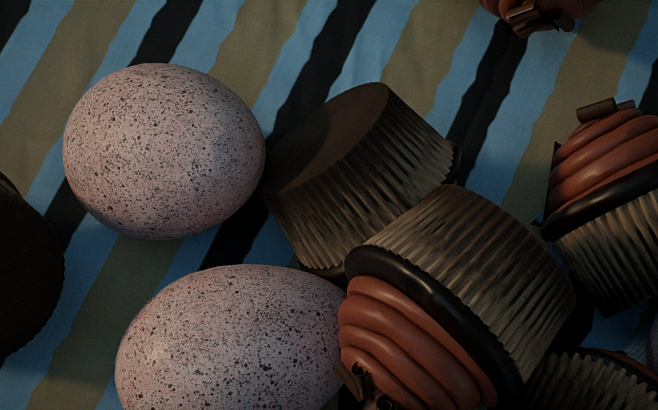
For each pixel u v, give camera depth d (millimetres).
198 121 441
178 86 450
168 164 440
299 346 431
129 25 529
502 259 398
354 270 419
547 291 403
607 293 452
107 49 526
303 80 520
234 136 442
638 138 448
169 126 441
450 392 400
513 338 397
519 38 526
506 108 515
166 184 442
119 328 487
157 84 452
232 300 432
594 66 521
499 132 512
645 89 518
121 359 441
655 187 438
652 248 438
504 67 521
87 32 528
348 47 525
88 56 525
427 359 394
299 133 476
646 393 423
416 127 453
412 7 531
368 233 443
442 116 514
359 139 437
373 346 401
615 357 440
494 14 500
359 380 403
